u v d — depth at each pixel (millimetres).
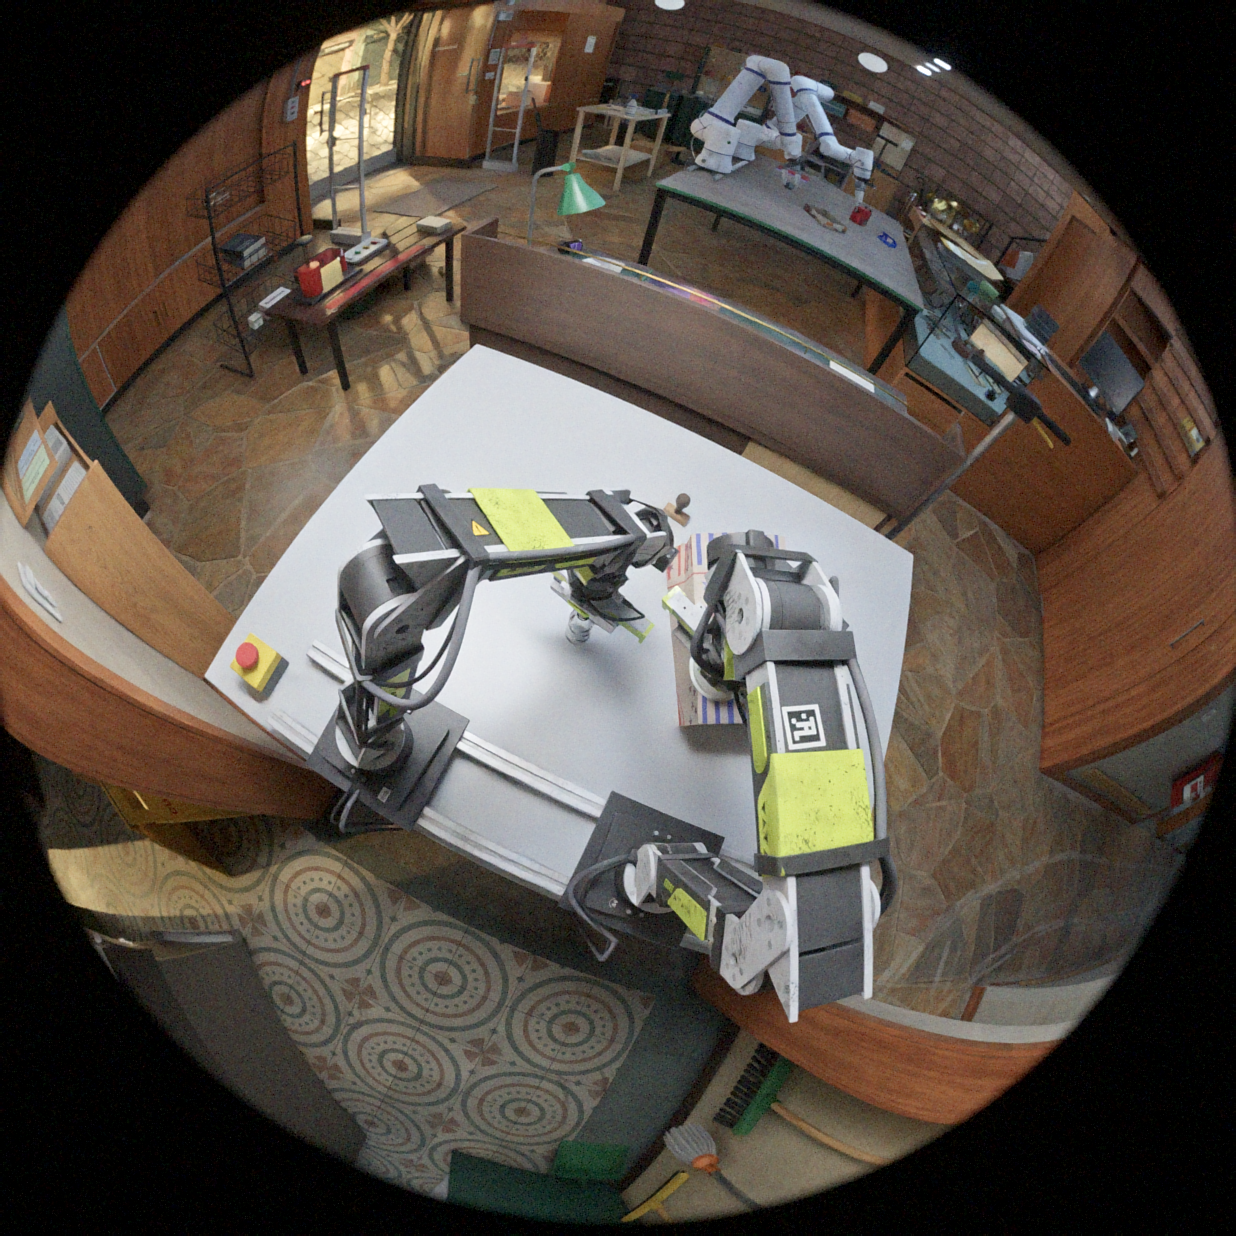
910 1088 334
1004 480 2117
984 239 4099
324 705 684
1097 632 1658
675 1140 728
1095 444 1593
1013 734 1798
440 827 628
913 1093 318
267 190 1754
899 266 1889
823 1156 403
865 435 949
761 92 3644
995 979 1252
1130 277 1189
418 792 632
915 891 1423
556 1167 766
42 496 581
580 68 3372
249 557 1495
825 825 264
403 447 911
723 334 902
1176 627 1070
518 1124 867
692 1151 644
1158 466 1304
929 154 3469
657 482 983
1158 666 1148
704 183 1809
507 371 1048
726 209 1691
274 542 1540
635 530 485
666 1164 732
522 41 2648
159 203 961
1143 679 1233
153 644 947
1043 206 2938
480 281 984
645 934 603
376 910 1137
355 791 612
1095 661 1615
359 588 326
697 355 970
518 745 725
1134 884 1510
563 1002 1121
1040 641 2090
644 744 762
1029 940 1345
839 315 3012
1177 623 1067
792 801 269
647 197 3419
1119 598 1544
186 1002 446
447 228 1880
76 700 304
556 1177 726
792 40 2677
